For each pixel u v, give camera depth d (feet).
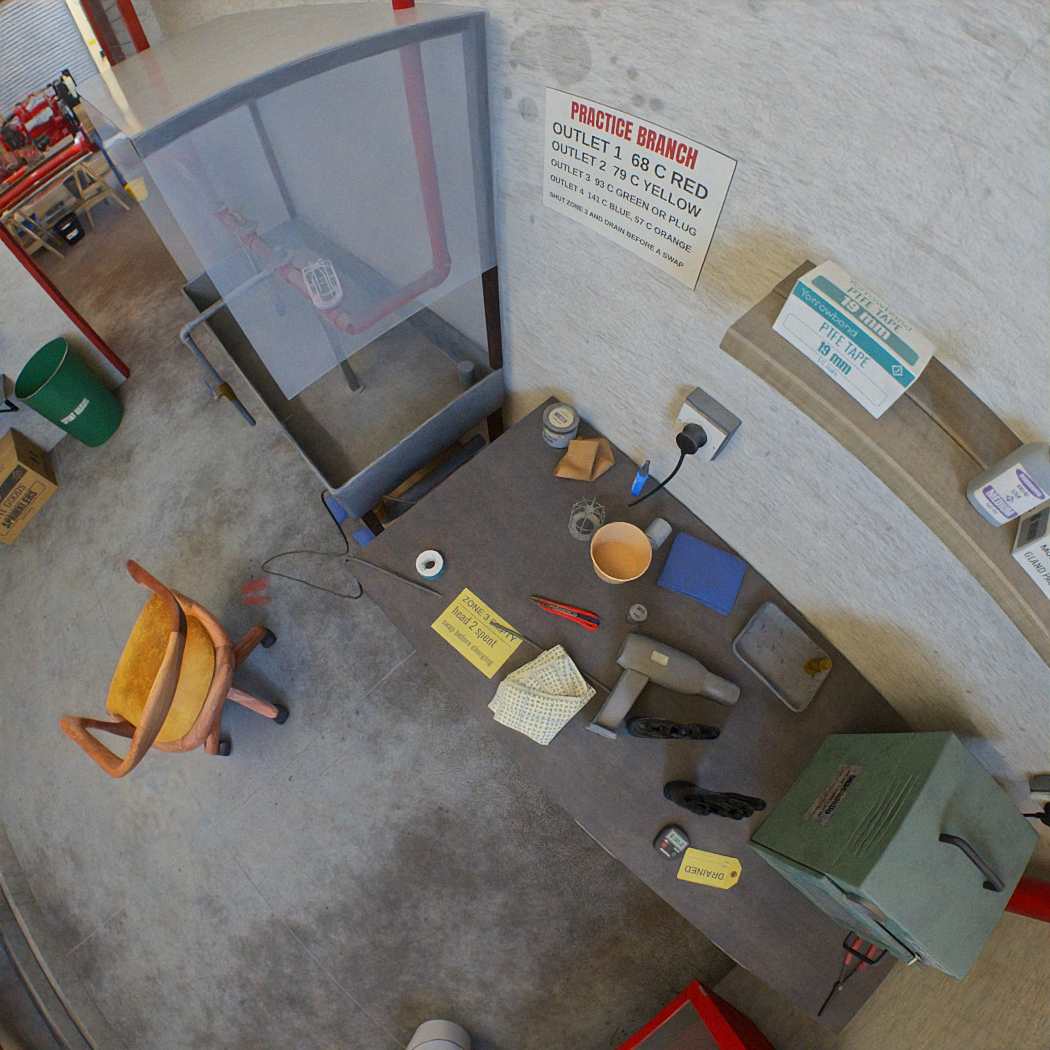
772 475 2.344
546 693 2.582
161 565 5.907
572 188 1.970
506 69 1.631
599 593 2.939
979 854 1.313
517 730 2.568
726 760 2.528
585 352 2.893
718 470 2.682
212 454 6.635
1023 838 1.303
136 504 6.300
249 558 5.970
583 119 1.614
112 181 11.966
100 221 10.514
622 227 1.947
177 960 3.760
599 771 2.523
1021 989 1.317
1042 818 1.517
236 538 6.083
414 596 2.926
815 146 1.080
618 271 2.186
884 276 1.219
